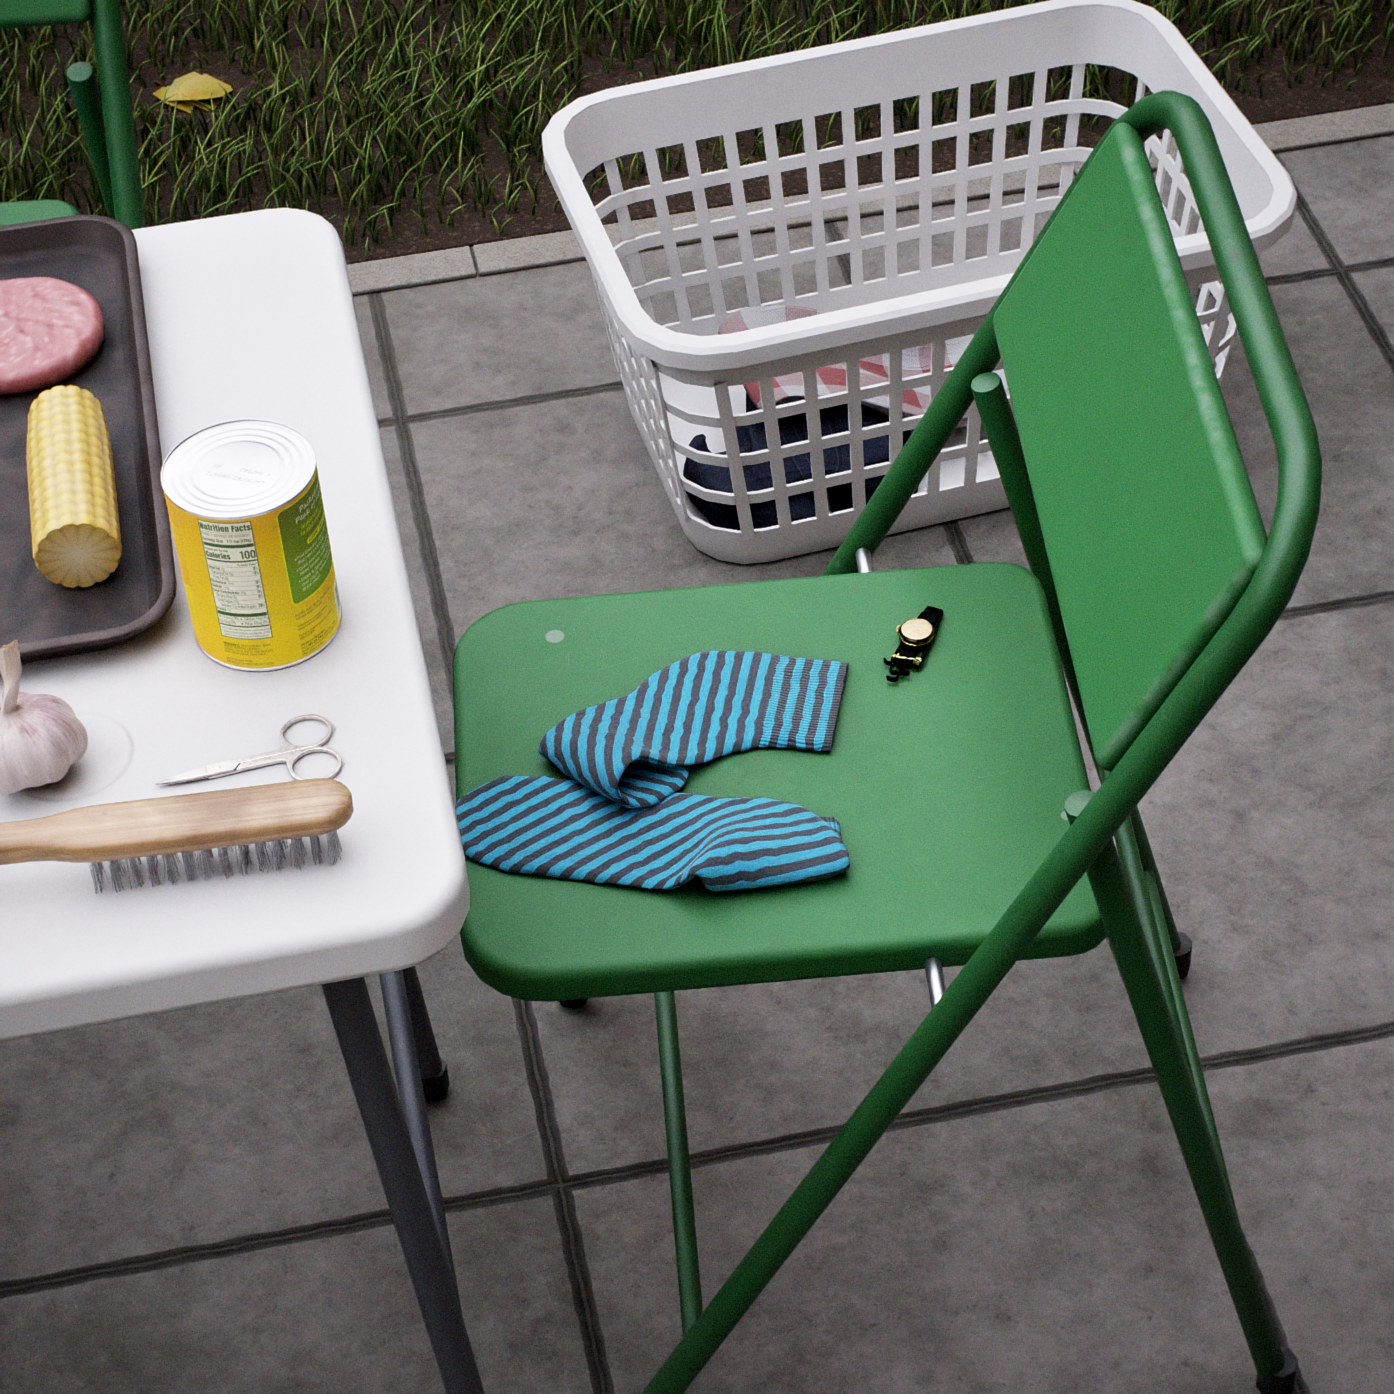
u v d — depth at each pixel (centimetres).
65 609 161.5
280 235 185.3
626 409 287.9
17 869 148.6
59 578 161.7
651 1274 217.8
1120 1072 228.8
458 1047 233.6
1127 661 164.7
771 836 182.7
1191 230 303.9
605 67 327.6
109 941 145.0
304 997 237.9
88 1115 230.6
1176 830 246.1
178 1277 219.6
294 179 316.8
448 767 255.1
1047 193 309.5
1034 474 181.4
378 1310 216.8
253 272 182.8
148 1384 213.3
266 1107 230.3
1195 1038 230.8
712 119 278.5
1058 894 168.3
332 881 147.1
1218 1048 230.0
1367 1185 220.4
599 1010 235.5
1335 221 303.8
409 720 154.7
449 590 270.9
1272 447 279.5
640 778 187.9
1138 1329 212.6
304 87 320.2
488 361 294.2
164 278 182.8
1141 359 172.7
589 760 186.4
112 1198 224.9
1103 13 282.2
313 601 156.5
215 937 144.9
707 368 248.9
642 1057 232.0
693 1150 225.5
